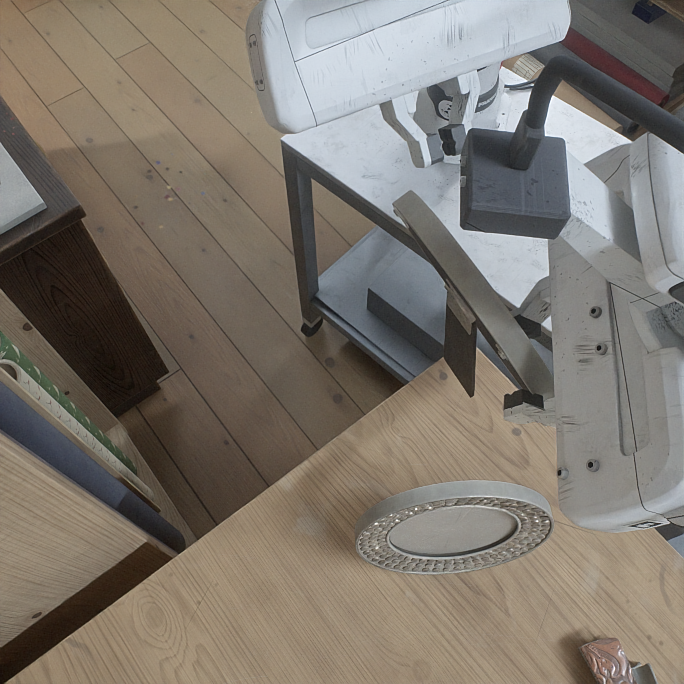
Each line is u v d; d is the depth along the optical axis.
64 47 2.432
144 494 1.416
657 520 0.285
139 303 1.894
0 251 1.035
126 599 0.675
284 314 1.872
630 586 0.677
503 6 0.367
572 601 0.671
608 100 0.172
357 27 0.347
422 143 0.387
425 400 0.778
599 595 0.673
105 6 2.546
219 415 1.730
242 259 1.963
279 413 1.731
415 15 0.355
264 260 1.960
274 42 0.328
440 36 0.361
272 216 2.038
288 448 1.686
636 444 0.284
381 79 0.357
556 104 1.211
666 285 0.223
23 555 0.606
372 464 0.742
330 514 0.716
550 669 0.641
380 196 1.108
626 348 0.303
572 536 0.702
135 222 2.032
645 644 0.650
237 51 2.405
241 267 1.949
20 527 0.562
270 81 0.337
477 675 0.639
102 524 0.673
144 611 0.670
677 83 1.929
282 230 2.012
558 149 0.225
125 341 1.461
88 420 1.281
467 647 0.652
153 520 1.242
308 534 0.706
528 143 0.208
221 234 2.007
